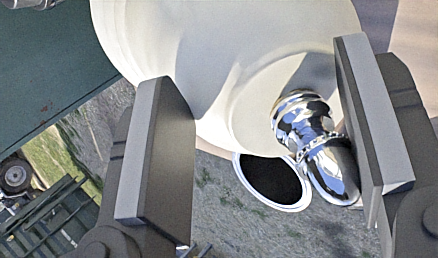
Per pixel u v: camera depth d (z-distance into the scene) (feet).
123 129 0.266
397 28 0.978
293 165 0.986
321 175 0.237
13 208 29.065
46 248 15.038
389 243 0.172
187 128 0.299
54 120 2.892
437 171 0.173
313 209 6.661
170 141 0.260
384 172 0.170
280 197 1.172
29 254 14.707
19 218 15.226
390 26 0.988
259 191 1.193
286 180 1.230
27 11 2.492
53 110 2.859
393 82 0.213
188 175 0.282
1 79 2.460
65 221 15.761
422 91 1.038
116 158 0.254
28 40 2.555
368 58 0.213
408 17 0.937
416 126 0.191
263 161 1.252
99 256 0.186
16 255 14.462
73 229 15.877
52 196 16.117
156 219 0.216
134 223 0.213
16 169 27.783
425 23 0.914
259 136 0.314
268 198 1.178
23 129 2.683
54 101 2.848
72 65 2.904
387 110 0.189
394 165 0.170
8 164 26.848
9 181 27.553
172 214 0.240
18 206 29.423
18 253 14.511
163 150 0.245
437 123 1.063
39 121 2.779
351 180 0.228
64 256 0.219
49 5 1.284
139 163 0.225
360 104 0.197
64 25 2.759
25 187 28.405
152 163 0.225
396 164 0.170
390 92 0.210
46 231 15.480
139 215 0.203
